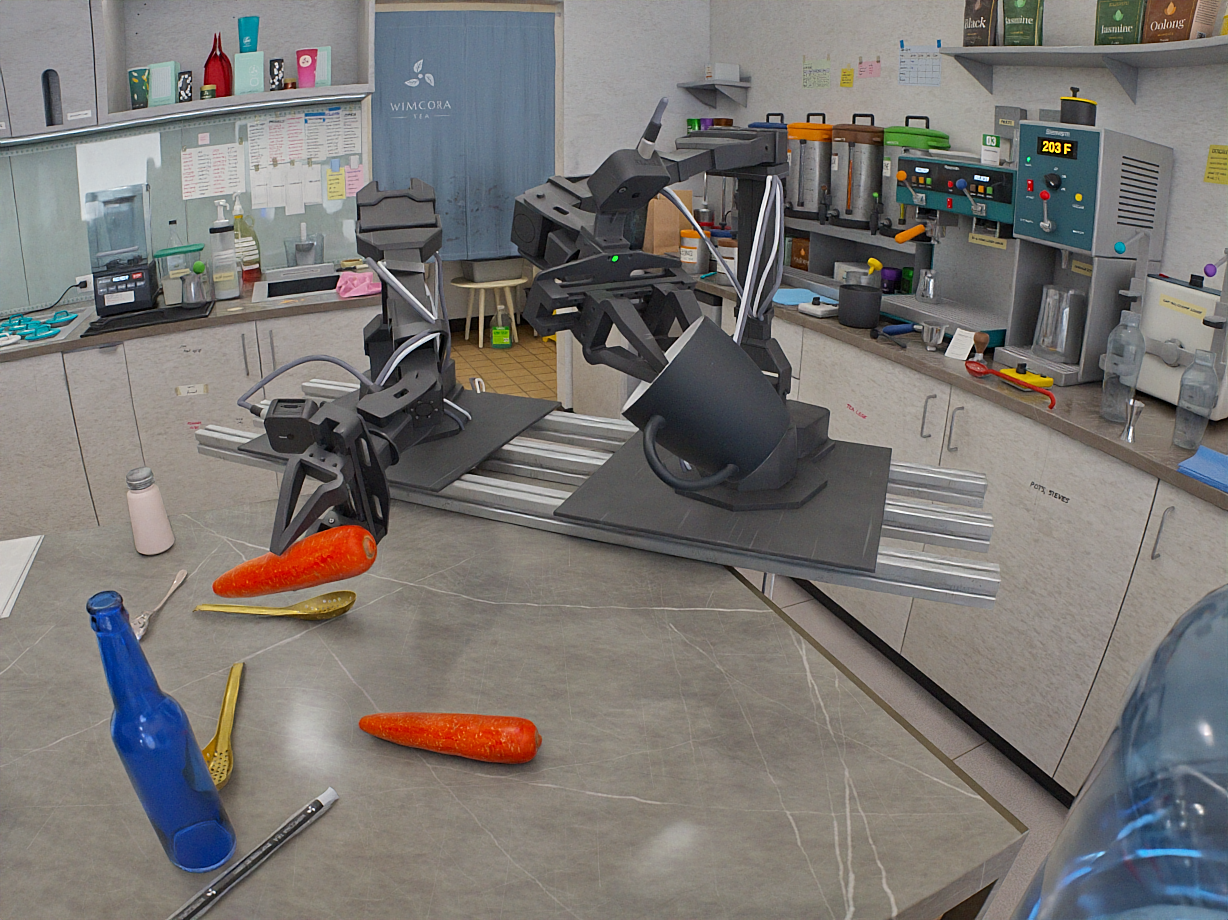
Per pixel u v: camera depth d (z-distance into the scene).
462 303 5.852
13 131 2.135
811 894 0.478
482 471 1.168
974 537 0.931
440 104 3.213
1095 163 1.441
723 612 0.823
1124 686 1.326
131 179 2.719
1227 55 1.332
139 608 0.787
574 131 3.440
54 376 2.129
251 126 2.860
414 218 0.890
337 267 3.141
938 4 2.185
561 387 3.938
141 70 2.295
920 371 1.804
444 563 0.915
